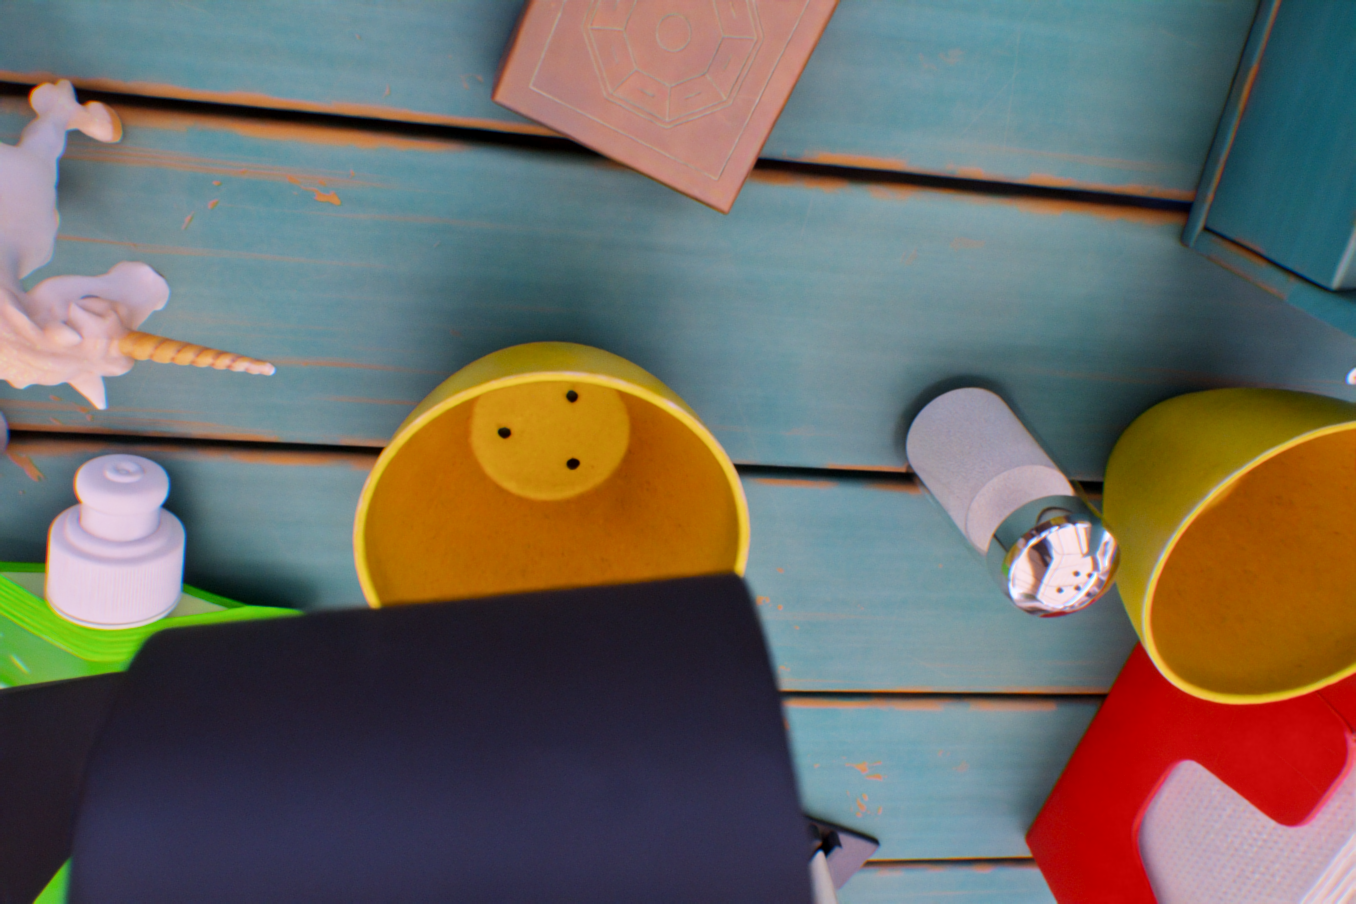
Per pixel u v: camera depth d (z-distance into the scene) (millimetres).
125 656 303
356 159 269
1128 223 306
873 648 382
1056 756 427
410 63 259
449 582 291
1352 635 320
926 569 366
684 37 235
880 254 301
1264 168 275
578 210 283
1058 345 325
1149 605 291
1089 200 307
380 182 273
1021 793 436
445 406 231
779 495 341
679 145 248
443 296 291
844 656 383
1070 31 275
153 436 311
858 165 288
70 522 287
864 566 361
